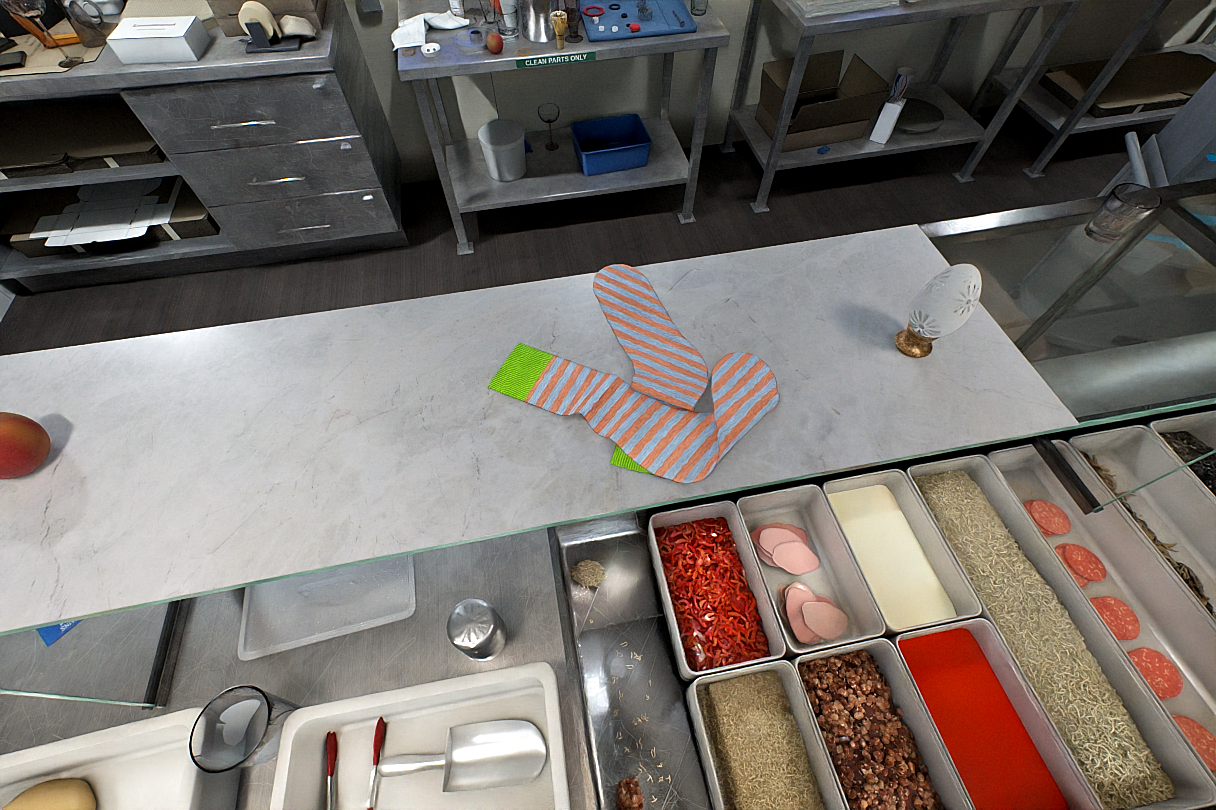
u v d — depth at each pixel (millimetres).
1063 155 3039
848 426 548
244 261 2613
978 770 799
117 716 788
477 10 2196
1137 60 3036
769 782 788
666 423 546
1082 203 738
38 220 2444
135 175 2186
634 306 641
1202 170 1659
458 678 698
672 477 513
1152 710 804
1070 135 3142
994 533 968
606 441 542
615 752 853
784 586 972
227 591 881
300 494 515
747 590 949
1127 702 838
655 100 2882
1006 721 832
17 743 774
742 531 951
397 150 2832
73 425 561
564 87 2737
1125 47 2443
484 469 526
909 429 545
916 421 550
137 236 2381
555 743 658
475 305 648
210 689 804
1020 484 1087
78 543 492
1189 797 769
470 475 523
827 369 588
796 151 2720
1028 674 845
